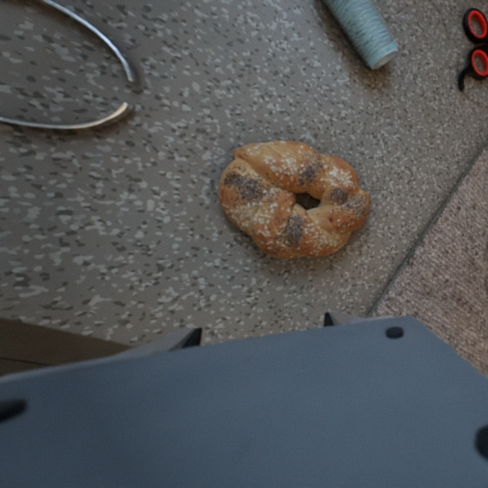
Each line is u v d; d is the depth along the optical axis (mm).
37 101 153
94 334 165
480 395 64
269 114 201
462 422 55
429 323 277
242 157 179
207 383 61
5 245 150
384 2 243
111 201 165
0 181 149
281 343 80
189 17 178
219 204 188
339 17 211
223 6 186
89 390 59
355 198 216
